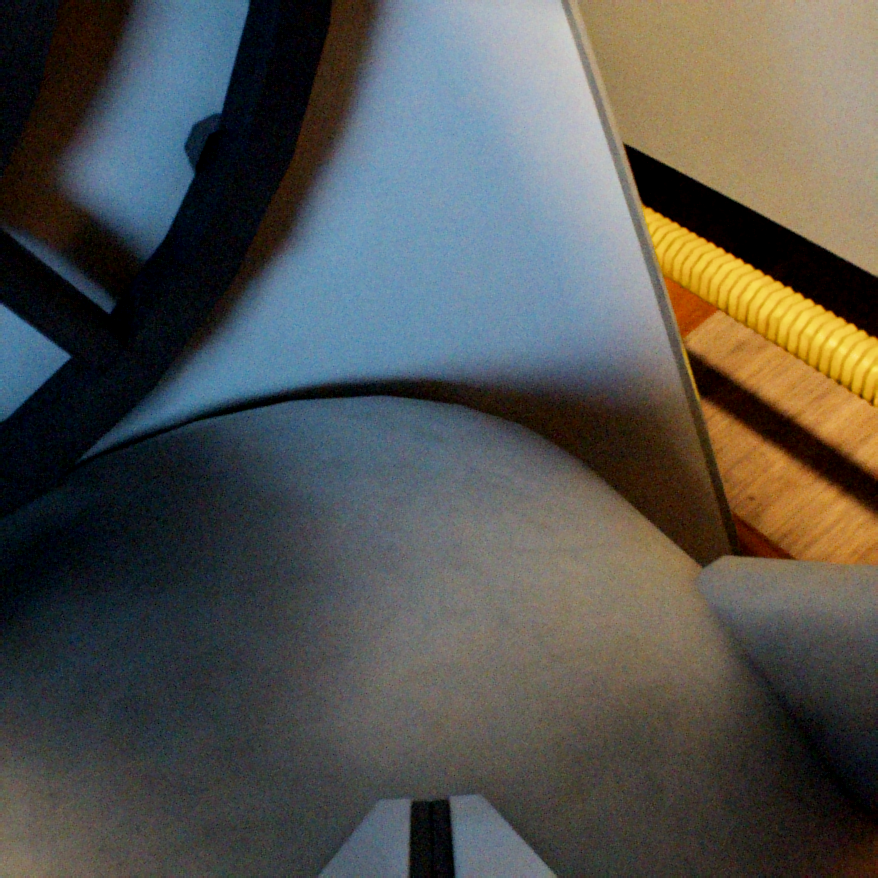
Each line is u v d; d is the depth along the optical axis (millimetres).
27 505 209
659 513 312
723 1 450
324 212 223
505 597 193
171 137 201
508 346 260
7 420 200
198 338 222
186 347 221
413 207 232
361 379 245
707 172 540
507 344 260
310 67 190
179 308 198
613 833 169
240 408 233
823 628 206
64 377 199
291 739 170
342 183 222
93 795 168
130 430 223
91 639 186
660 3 485
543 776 171
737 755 187
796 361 626
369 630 183
